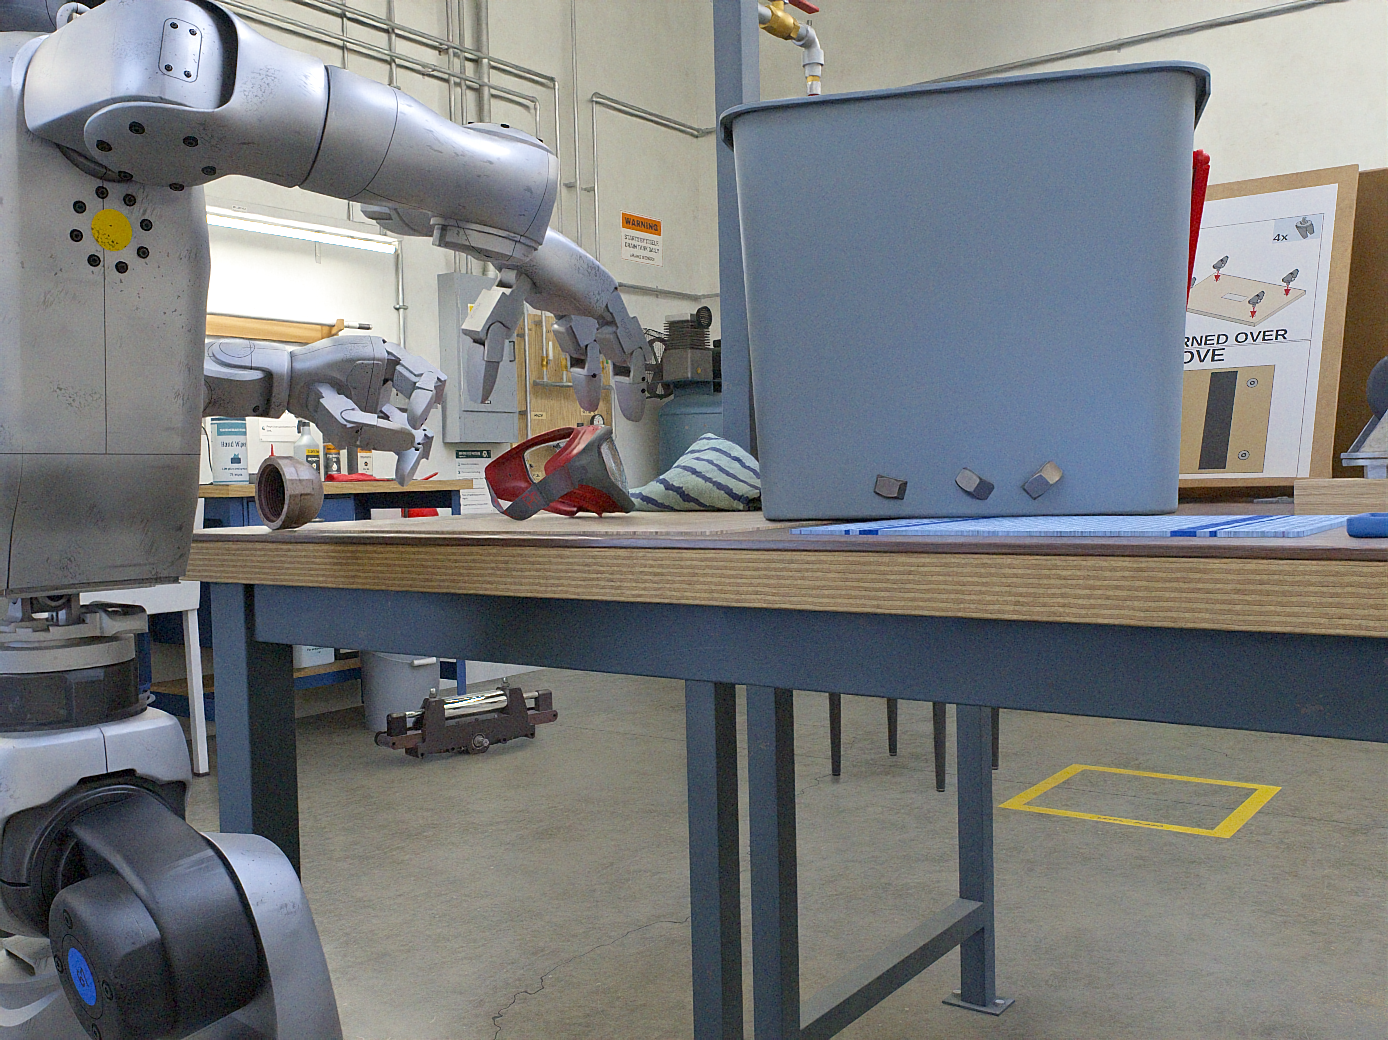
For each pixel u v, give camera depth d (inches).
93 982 24.89
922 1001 85.92
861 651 27.12
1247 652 22.64
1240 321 45.15
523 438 234.89
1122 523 27.00
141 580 28.16
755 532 29.43
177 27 24.44
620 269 258.42
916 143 31.31
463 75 219.36
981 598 23.61
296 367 40.56
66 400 25.72
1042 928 98.95
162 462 27.30
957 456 32.07
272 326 191.72
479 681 227.06
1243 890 106.58
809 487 33.14
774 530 30.22
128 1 24.48
